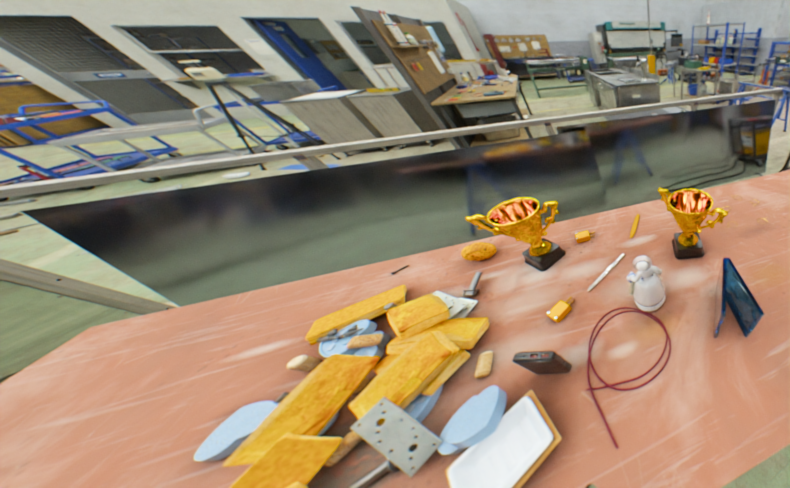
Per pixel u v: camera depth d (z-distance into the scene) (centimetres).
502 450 37.1
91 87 397.0
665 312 57.2
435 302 53.3
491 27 753.4
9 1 319.5
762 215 87.3
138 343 53.1
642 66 328.5
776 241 76.2
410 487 35.4
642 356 49.4
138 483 36.1
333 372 41.8
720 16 916.8
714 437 39.3
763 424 40.5
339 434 40.3
